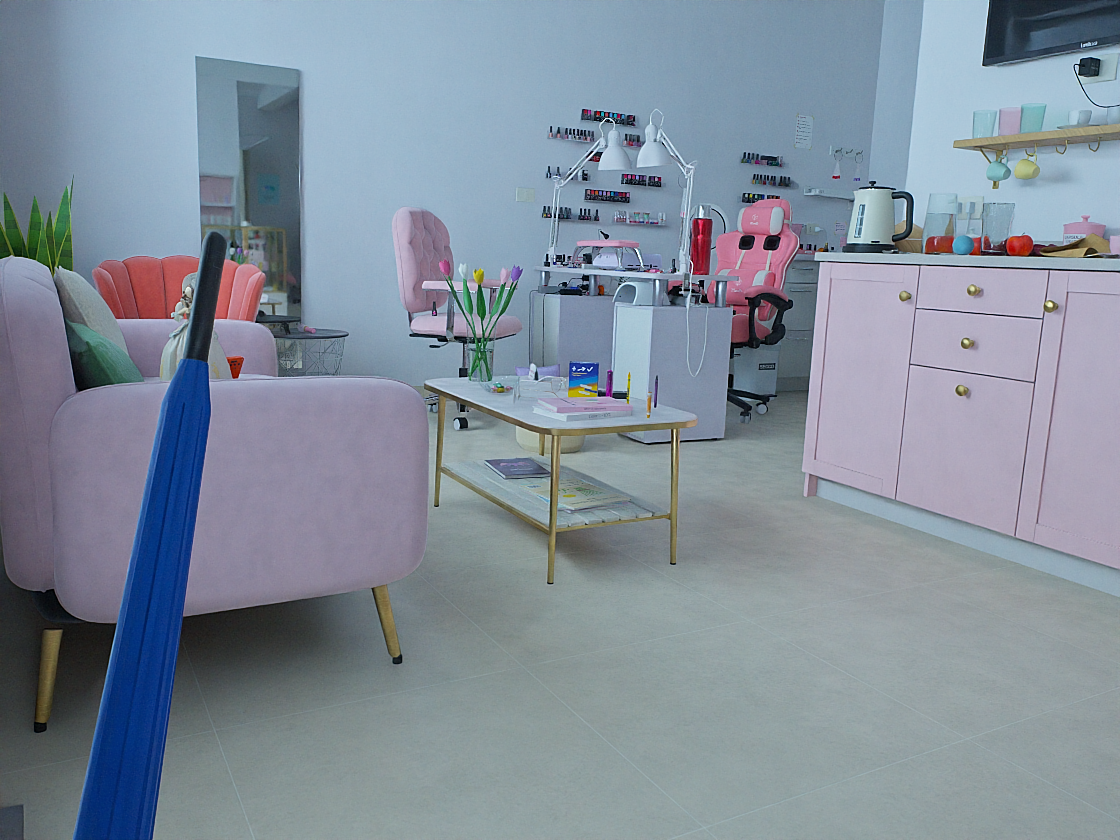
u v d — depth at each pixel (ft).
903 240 10.461
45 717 5.155
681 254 13.530
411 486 5.792
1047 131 9.097
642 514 8.230
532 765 5.009
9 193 13.409
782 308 16.229
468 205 16.902
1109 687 6.236
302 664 6.108
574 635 6.745
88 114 13.722
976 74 10.293
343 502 5.590
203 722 5.323
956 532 9.409
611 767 5.020
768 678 6.170
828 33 20.323
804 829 4.536
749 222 16.968
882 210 10.030
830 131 20.838
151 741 1.213
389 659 6.233
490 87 16.718
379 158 15.955
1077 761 5.271
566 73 17.406
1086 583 8.249
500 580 7.818
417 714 5.510
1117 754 5.365
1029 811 4.762
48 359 4.819
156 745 1.220
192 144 14.480
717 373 14.054
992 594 7.945
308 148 15.348
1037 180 9.734
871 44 20.988
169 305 13.576
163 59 14.080
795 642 6.775
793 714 5.690
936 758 5.243
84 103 13.673
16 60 13.175
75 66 13.537
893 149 20.972
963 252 9.018
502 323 14.272
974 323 8.857
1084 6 9.010
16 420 4.756
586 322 16.192
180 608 1.258
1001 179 9.681
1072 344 8.052
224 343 9.281
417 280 14.181
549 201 17.694
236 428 5.205
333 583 5.658
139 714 1.204
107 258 14.174
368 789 4.728
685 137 18.960
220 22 14.376
